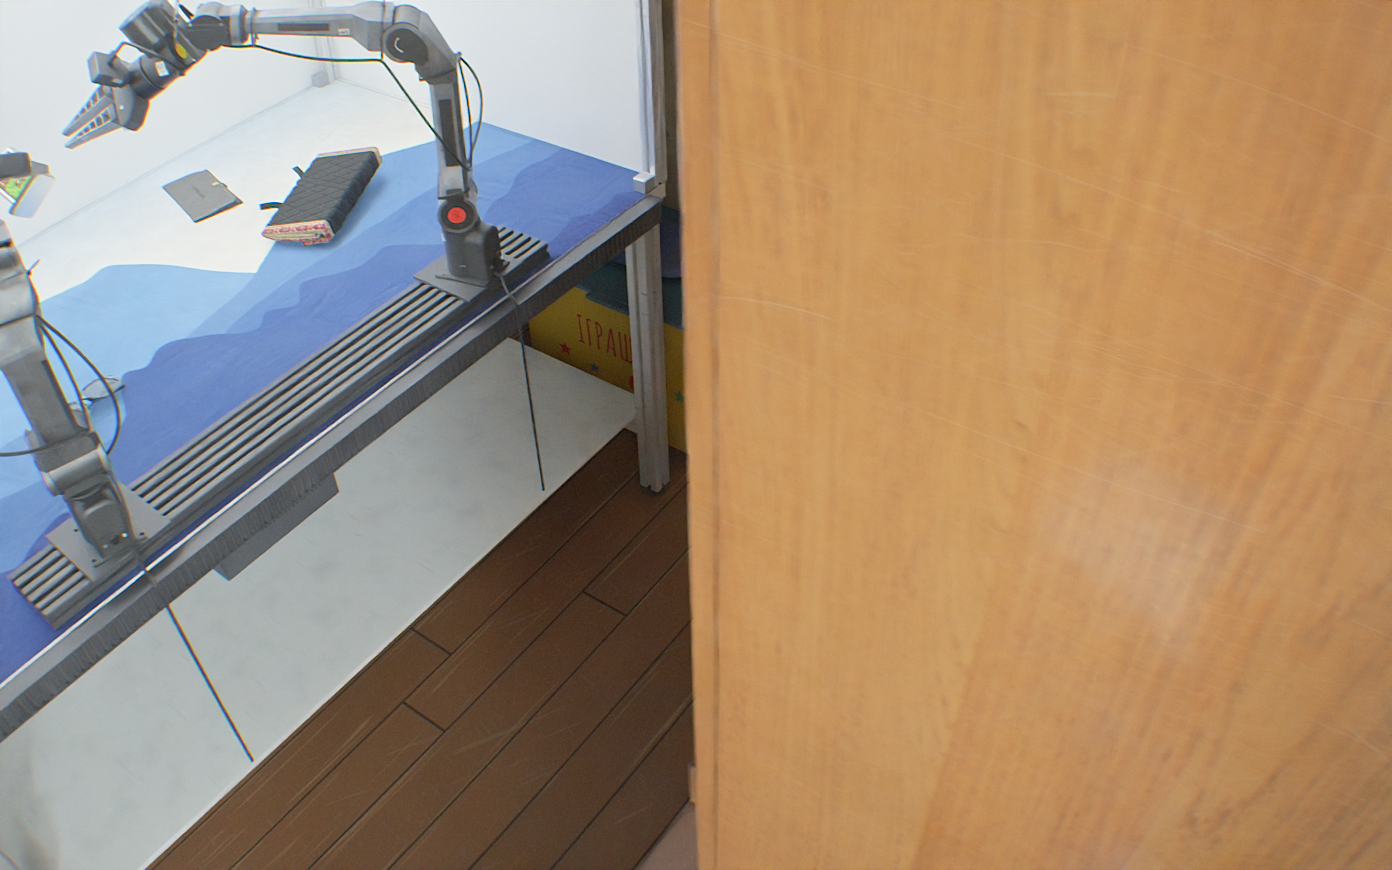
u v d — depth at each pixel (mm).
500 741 2029
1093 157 336
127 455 1494
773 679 615
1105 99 323
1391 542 340
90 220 2008
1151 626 428
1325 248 304
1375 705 378
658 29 1833
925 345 420
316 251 1884
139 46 1378
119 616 1284
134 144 2091
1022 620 471
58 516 1401
